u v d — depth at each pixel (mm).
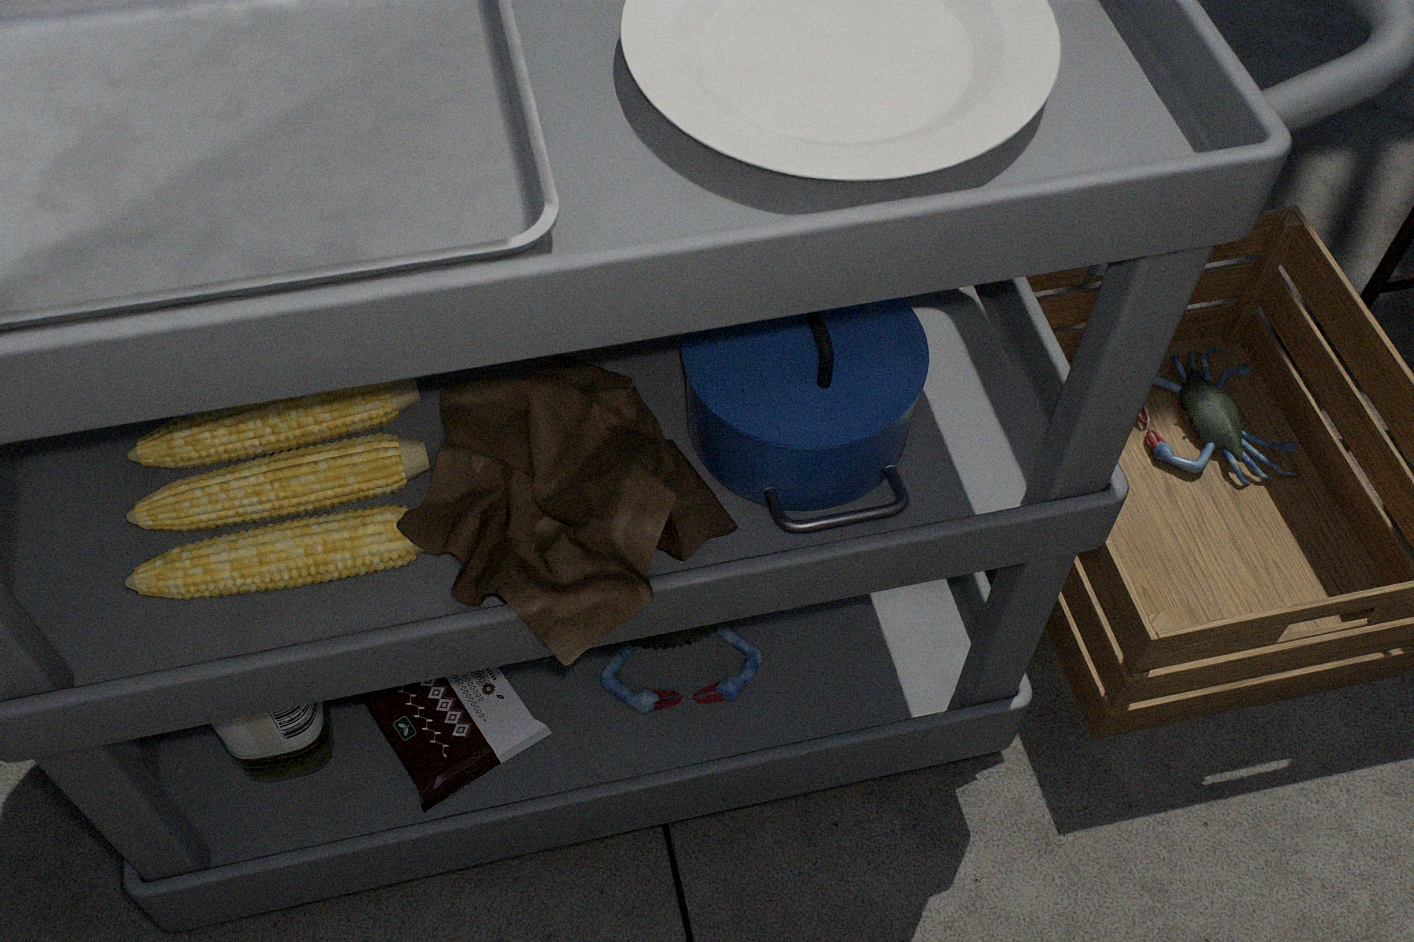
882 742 1237
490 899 1350
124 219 732
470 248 699
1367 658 1452
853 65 813
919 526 966
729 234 680
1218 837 1399
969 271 736
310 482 980
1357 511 1596
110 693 882
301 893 1207
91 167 755
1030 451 1055
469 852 1222
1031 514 973
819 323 936
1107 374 873
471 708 1265
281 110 785
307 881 1189
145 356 649
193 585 940
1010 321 1122
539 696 1290
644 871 1368
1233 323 1744
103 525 1002
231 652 944
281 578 948
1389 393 1503
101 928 1329
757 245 682
